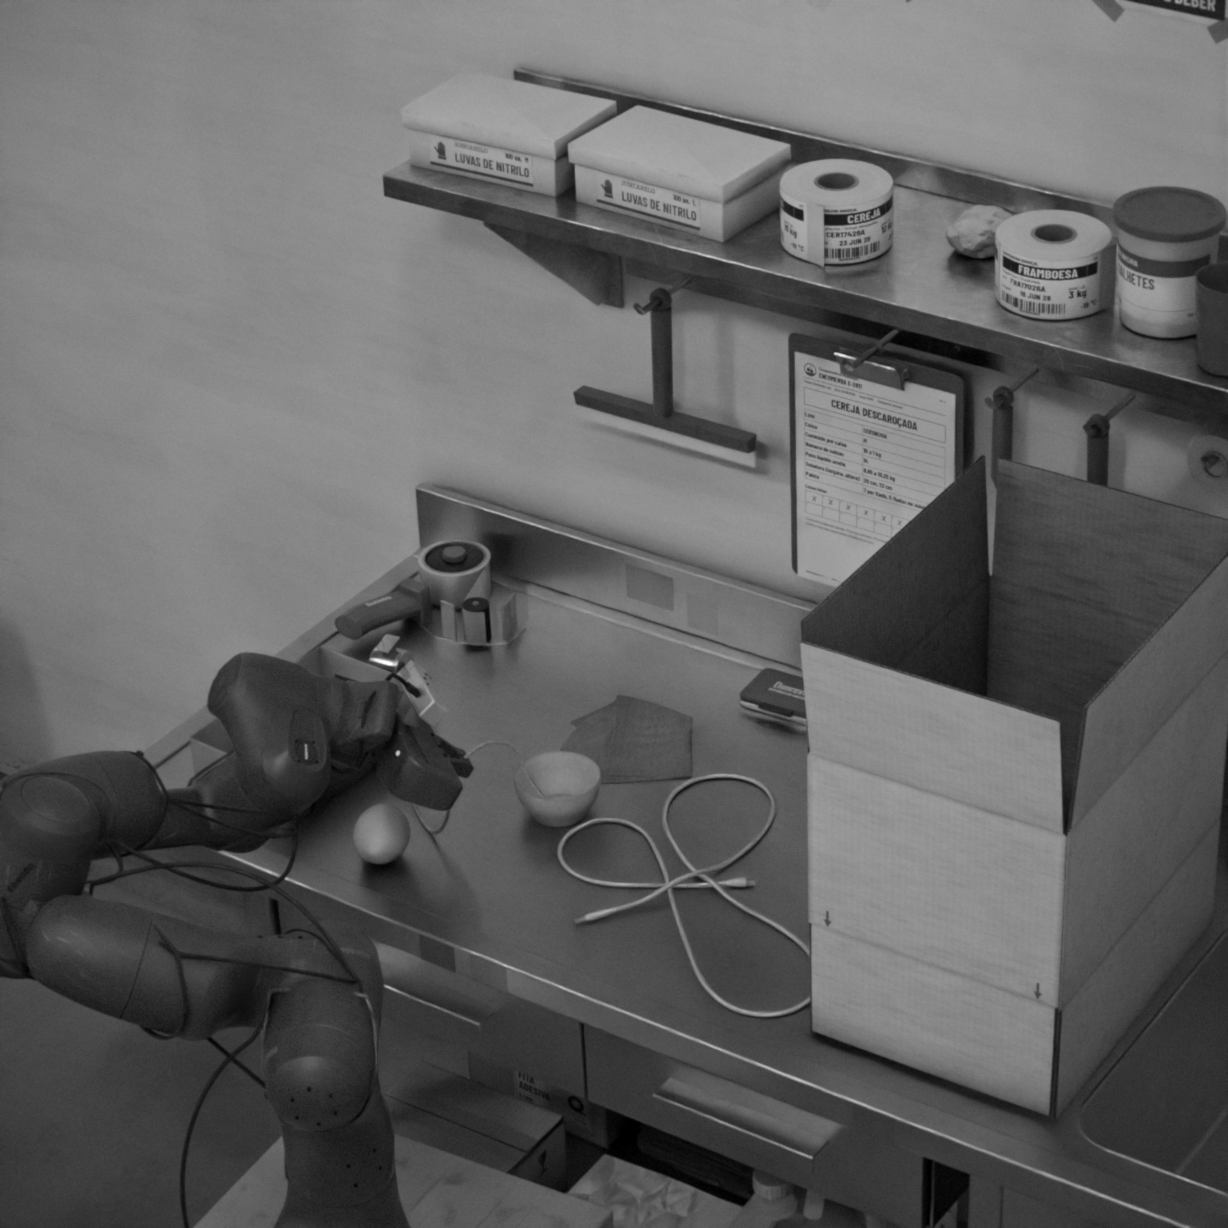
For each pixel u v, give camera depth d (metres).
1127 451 3.625
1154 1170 3.207
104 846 3.316
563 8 3.796
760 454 3.938
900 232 3.520
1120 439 3.623
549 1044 3.611
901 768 3.168
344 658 3.948
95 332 4.534
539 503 4.189
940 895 3.221
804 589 3.996
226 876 3.746
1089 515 3.401
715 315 3.879
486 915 3.617
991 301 3.370
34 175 4.460
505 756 3.883
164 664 4.781
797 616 3.973
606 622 4.130
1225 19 3.301
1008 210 3.555
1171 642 3.170
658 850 3.701
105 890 5.035
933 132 3.579
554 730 3.926
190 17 4.150
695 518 4.046
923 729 3.120
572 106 3.673
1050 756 3.045
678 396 3.970
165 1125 4.551
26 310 4.599
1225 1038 3.606
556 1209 3.452
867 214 3.434
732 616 4.035
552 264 3.828
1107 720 3.077
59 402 4.648
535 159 3.622
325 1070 3.087
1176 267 3.236
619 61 3.785
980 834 3.154
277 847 3.742
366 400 4.284
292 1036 3.112
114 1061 4.676
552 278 4.000
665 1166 4.093
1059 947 3.164
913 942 3.270
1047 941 3.169
